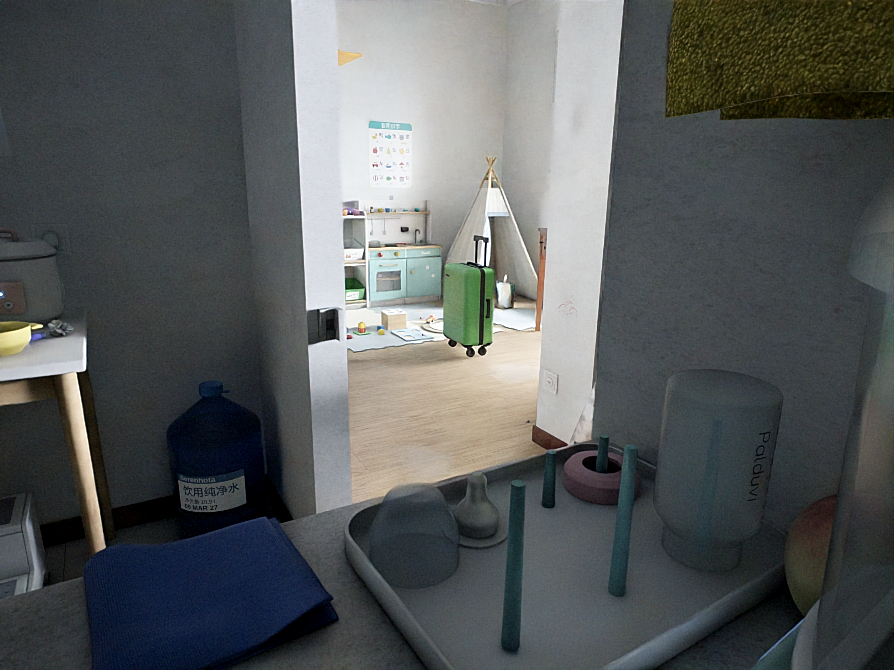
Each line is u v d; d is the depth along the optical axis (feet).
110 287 5.643
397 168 17.535
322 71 4.349
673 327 1.643
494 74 18.447
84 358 3.991
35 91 5.022
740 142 1.411
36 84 5.015
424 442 8.347
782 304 1.369
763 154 1.366
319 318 4.720
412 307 17.084
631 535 1.337
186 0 5.418
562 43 7.026
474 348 13.101
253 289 6.327
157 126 5.532
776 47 1.030
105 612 1.049
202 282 6.050
